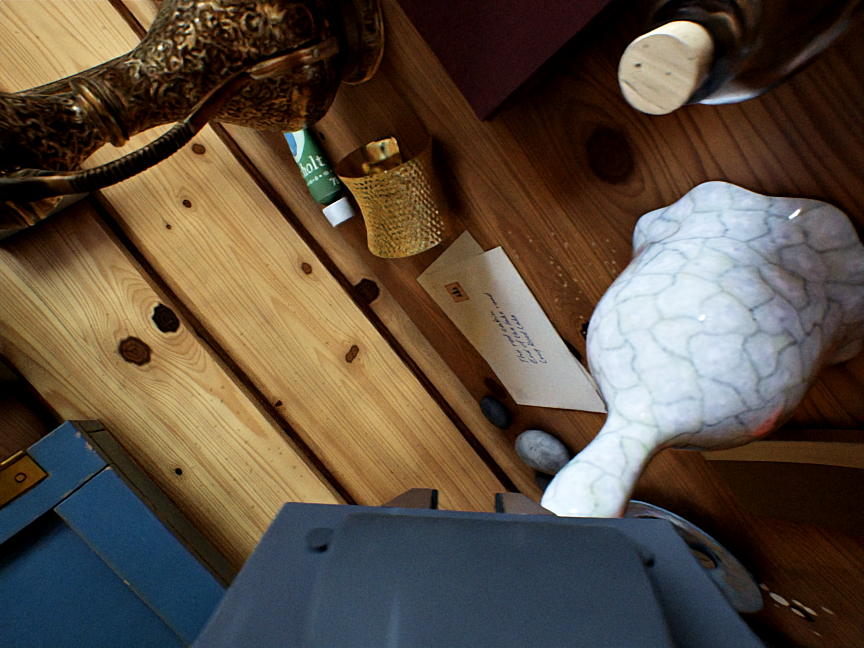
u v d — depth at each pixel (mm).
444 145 292
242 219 461
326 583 60
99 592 299
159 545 310
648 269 182
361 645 55
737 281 161
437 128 287
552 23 171
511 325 361
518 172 264
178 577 311
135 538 305
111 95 214
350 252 497
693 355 158
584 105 211
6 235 378
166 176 440
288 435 450
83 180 174
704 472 311
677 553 90
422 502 147
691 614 75
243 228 460
